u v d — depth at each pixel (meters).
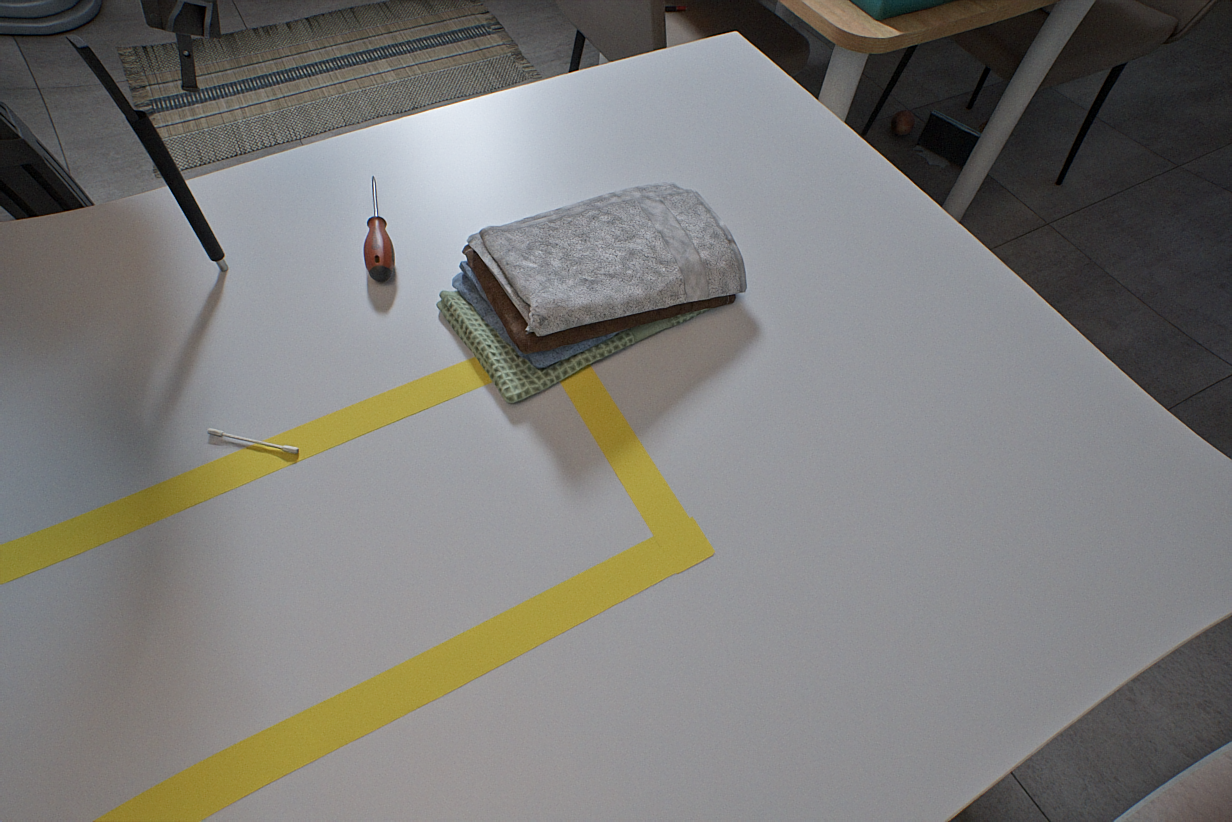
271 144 1.986
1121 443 0.587
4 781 0.416
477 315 0.611
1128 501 0.556
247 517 0.508
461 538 0.508
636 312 0.580
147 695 0.438
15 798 0.412
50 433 0.537
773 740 0.445
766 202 0.730
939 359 0.626
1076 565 0.522
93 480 0.517
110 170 1.896
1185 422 1.616
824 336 0.633
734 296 0.642
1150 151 2.205
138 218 0.671
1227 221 2.023
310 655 0.458
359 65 2.220
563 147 0.762
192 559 0.488
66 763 0.419
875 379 0.609
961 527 0.535
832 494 0.545
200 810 0.406
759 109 0.821
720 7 1.619
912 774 0.437
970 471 0.563
